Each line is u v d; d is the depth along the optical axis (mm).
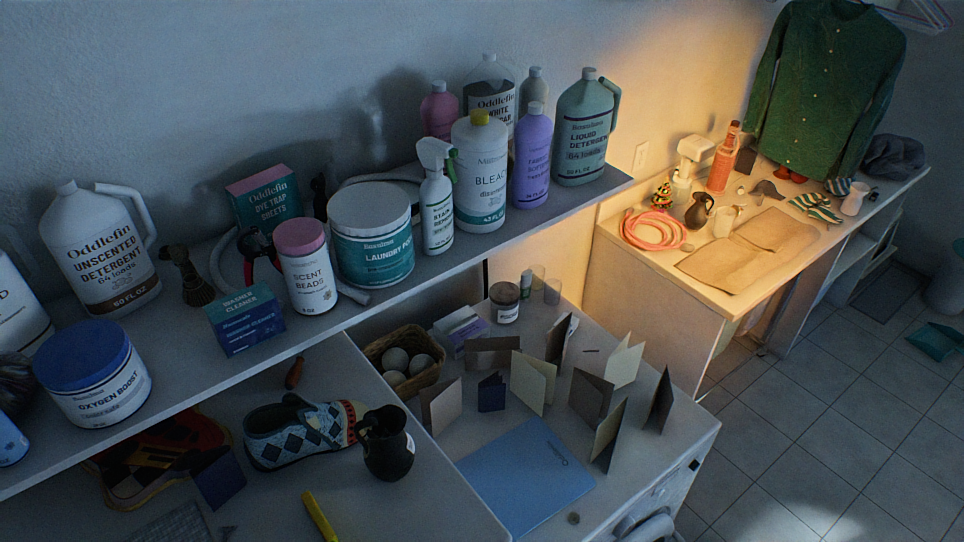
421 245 1262
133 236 1052
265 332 1045
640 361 1637
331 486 1000
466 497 988
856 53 1974
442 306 1923
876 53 1929
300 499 982
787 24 2147
